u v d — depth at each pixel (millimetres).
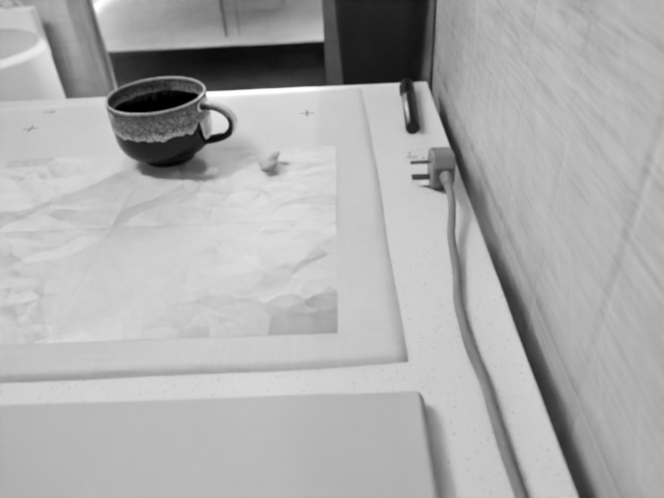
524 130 440
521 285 464
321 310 431
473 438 339
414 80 1023
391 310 428
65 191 598
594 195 321
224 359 397
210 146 666
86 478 313
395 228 517
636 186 275
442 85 795
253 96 784
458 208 538
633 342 283
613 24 291
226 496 301
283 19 3202
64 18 1969
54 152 674
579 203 342
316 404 345
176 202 568
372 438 324
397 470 307
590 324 333
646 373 272
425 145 645
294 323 421
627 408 292
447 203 546
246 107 754
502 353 391
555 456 327
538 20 400
